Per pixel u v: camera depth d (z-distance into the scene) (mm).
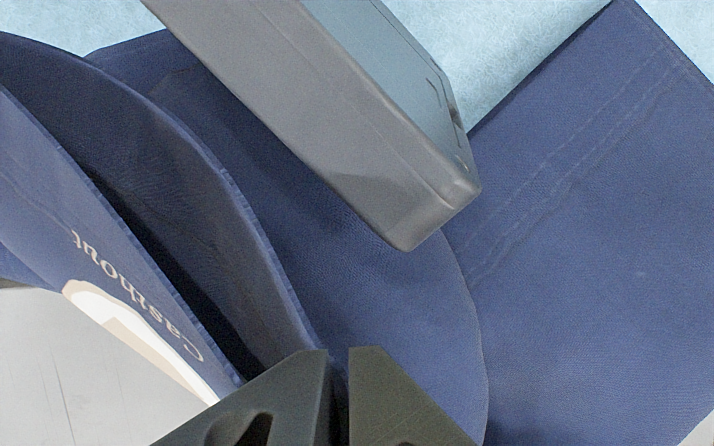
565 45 230
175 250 184
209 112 202
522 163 226
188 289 186
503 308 223
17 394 842
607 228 225
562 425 243
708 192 228
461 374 216
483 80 237
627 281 224
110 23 229
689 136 230
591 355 227
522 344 226
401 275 210
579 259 224
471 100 239
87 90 176
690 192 227
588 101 226
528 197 225
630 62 228
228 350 187
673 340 225
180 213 179
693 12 231
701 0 230
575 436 242
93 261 178
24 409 848
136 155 179
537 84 225
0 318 810
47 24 229
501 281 223
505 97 231
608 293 224
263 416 114
